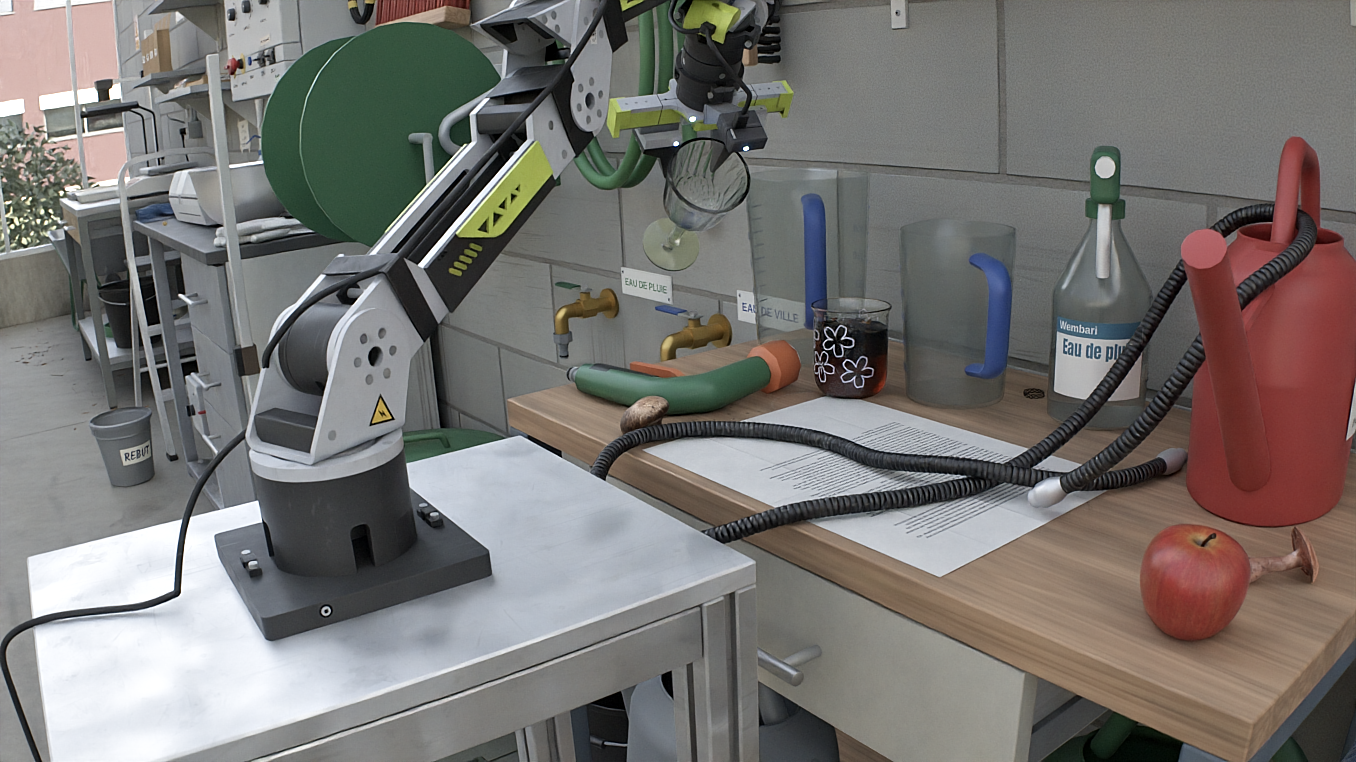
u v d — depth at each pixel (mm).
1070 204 1017
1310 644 525
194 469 3129
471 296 2240
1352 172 762
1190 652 538
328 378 575
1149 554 552
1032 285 1080
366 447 606
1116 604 600
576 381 1079
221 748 454
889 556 691
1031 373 1079
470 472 790
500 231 677
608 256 1756
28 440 3705
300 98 1850
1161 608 538
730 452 900
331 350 579
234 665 522
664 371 1060
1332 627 538
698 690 632
